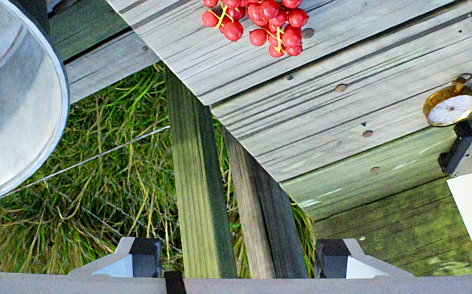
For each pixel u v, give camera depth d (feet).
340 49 1.045
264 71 1.041
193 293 0.423
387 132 1.311
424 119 1.286
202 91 1.065
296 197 1.538
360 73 1.094
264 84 1.093
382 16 0.958
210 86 1.055
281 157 1.334
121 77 2.585
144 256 0.561
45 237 7.115
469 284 0.435
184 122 2.118
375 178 1.515
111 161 5.973
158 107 5.161
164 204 7.051
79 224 6.112
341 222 1.651
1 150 1.980
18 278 0.437
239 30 0.846
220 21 0.868
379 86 1.142
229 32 0.844
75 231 6.219
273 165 1.362
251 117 1.169
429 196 1.557
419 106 1.233
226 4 0.803
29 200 6.131
